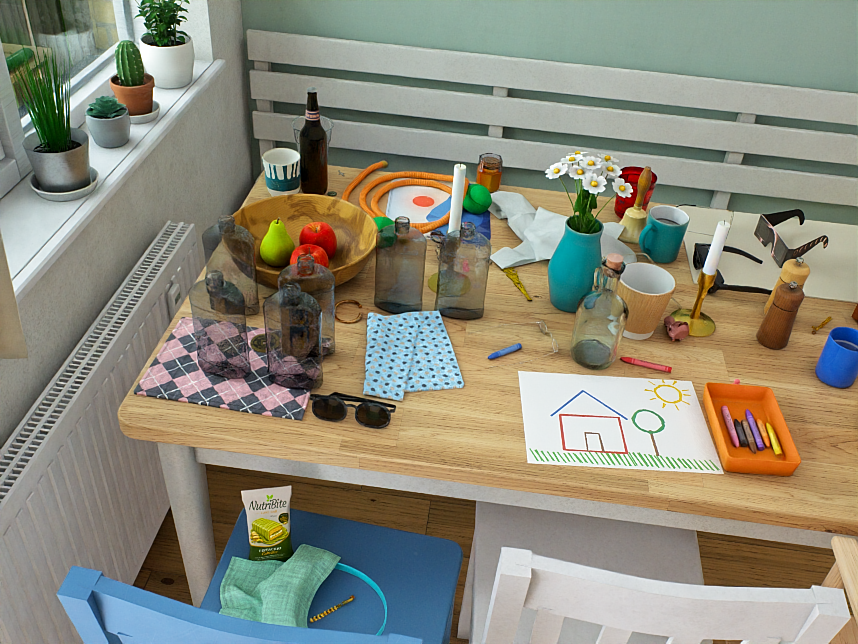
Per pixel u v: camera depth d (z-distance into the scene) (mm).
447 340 1458
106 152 1657
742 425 1325
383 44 2193
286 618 1255
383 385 1347
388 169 2473
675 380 1416
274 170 1739
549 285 1545
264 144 2426
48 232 1416
